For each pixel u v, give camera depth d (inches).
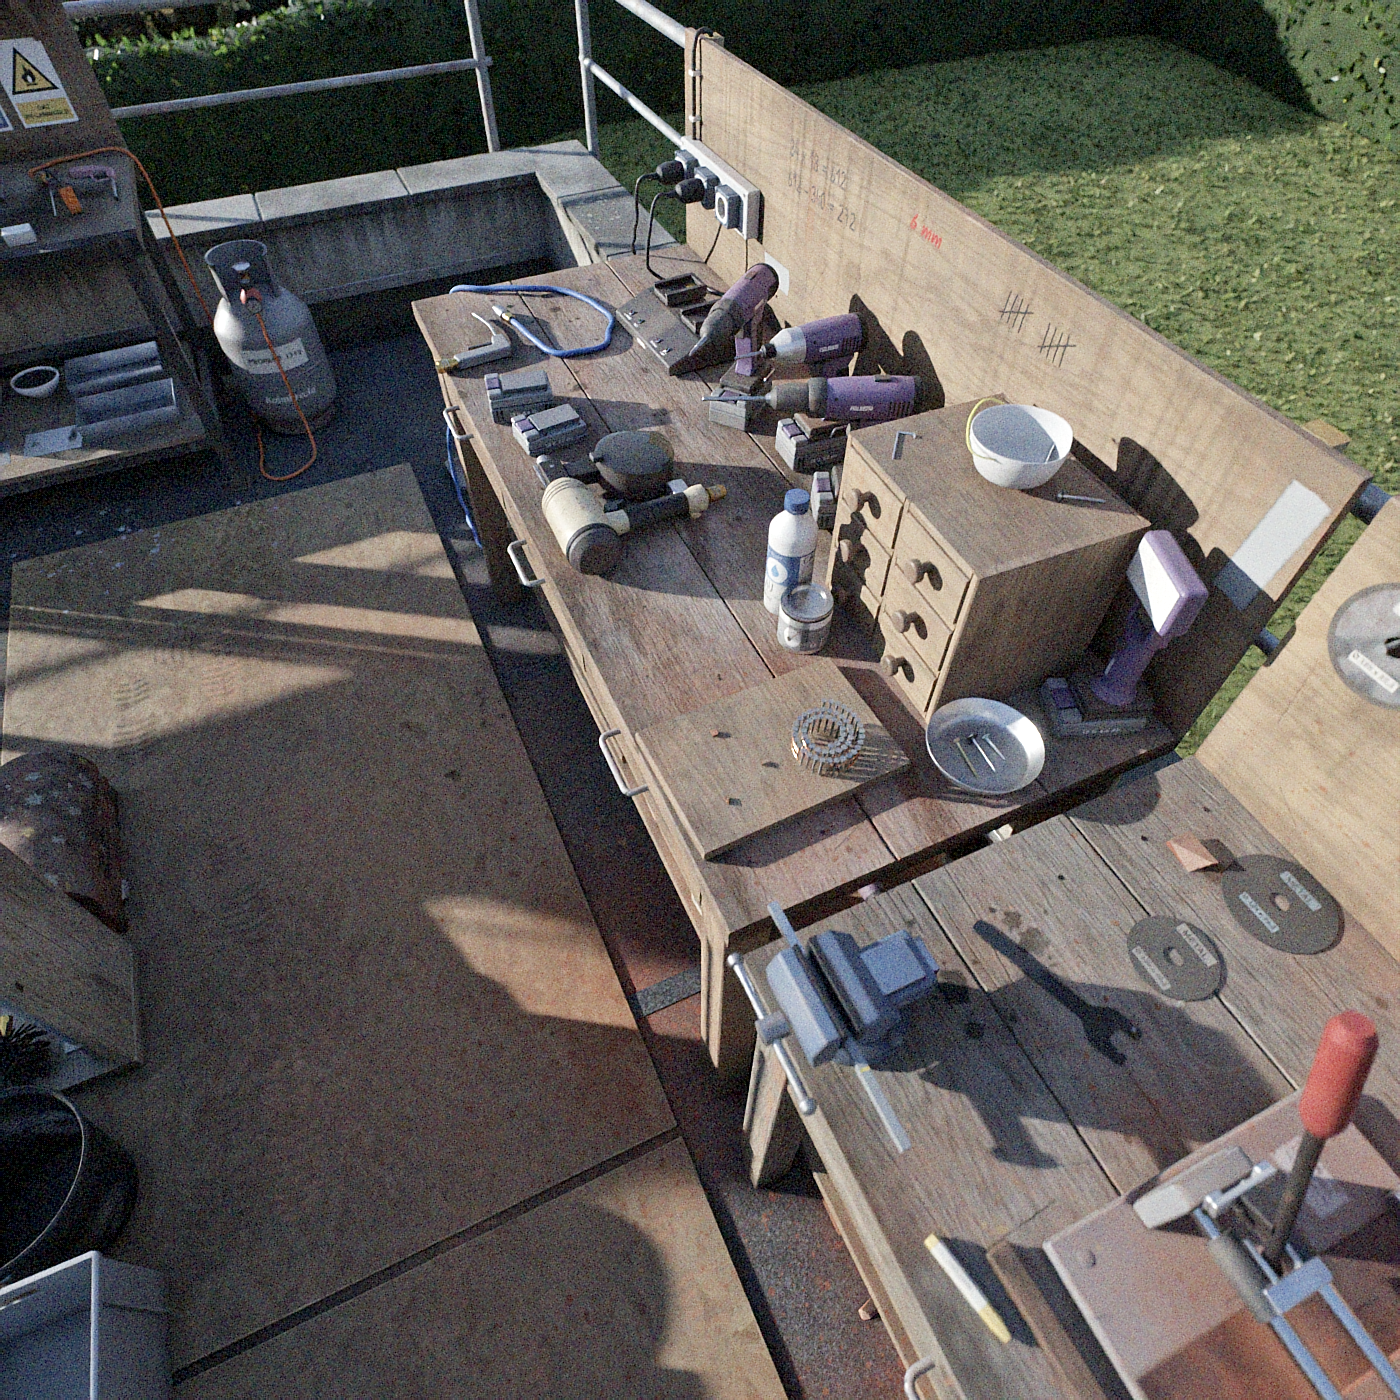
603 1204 61.43
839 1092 34.89
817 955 33.89
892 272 54.86
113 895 74.20
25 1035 63.69
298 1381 55.35
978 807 43.17
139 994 70.63
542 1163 63.07
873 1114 34.38
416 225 126.18
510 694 90.94
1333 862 39.44
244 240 107.77
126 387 111.36
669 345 67.72
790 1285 58.73
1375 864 37.56
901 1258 31.37
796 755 43.56
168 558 103.77
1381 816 36.59
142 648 94.73
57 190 86.78
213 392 112.79
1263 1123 33.46
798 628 47.99
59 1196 61.75
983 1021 36.62
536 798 82.51
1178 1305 29.89
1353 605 33.46
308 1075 66.92
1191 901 39.98
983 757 44.39
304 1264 59.28
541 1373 55.52
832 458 60.27
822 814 42.96
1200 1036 36.20
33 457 102.75
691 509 56.25
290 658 93.73
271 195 122.35
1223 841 41.92
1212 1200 28.36
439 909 75.48
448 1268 59.07
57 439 104.93
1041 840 42.00
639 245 112.14
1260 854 41.38
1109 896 40.16
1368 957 38.29
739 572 53.82
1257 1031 36.32
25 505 110.66
